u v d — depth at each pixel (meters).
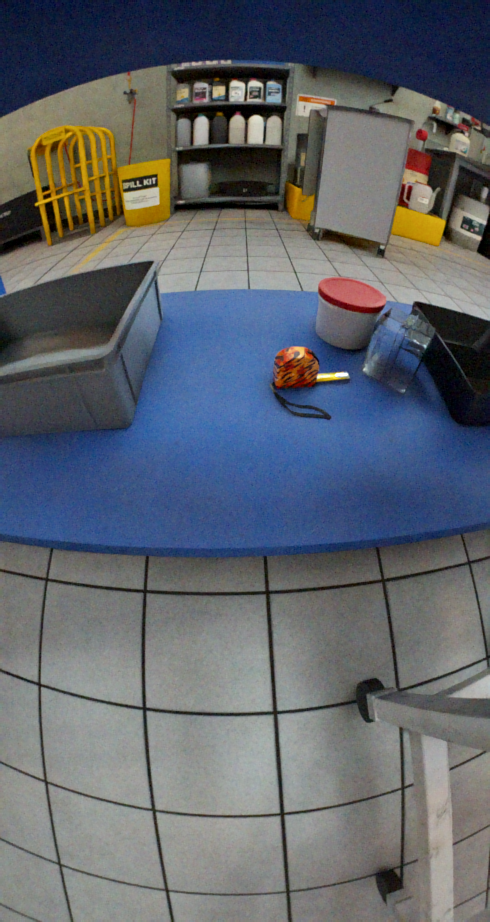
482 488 0.356
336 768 0.289
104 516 0.313
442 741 0.175
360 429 0.402
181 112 1.362
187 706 0.348
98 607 0.425
